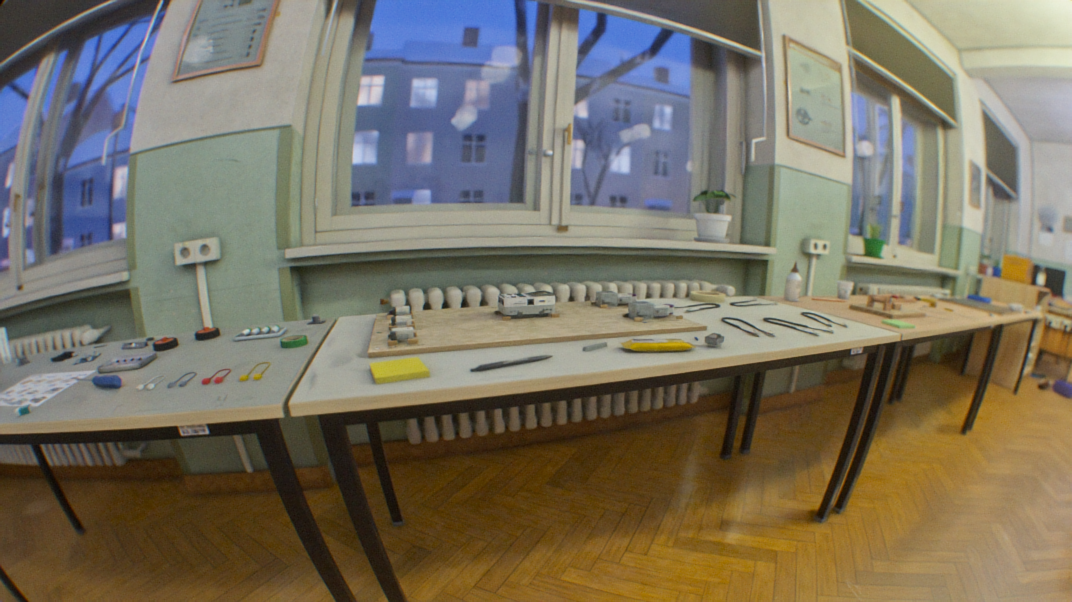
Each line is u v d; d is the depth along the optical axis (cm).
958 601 75.2
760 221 181.8
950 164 260.2
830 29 156.0
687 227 181.9
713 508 132.9
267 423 47.7
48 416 27.7
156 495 98.5
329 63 102.3
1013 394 230.4
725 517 127.7
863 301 160.5
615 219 167.1
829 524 120.0
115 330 90.1
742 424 197.5
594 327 86.9
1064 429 166.5
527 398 63.9
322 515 113.9
